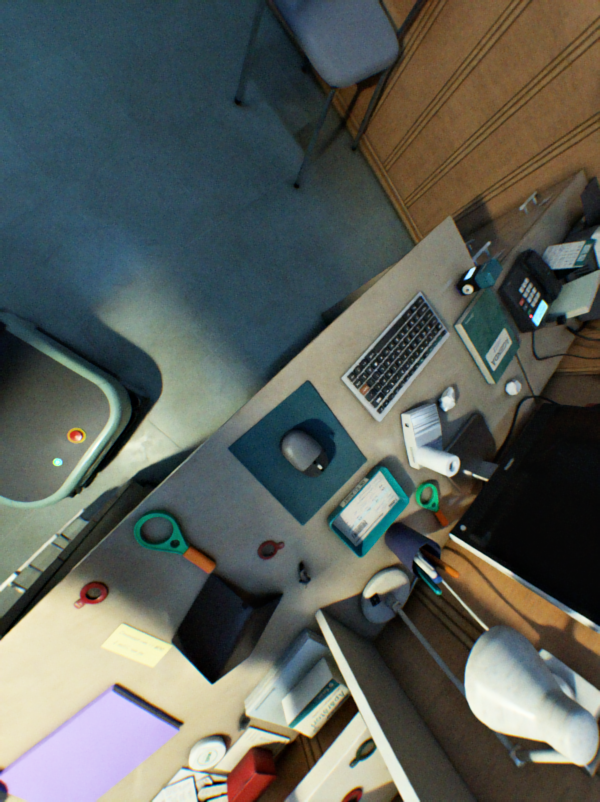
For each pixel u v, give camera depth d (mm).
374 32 746
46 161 804
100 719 356
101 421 731
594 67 619
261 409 425
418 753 314
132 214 920
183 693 413
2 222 777
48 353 669
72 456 710
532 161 861
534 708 204
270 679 461
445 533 634
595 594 317
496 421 674
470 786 331
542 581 363
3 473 649
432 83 890
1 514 842
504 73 749
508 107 803
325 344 460
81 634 349
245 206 1071
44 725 335
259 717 449
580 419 513
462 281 555
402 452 552
